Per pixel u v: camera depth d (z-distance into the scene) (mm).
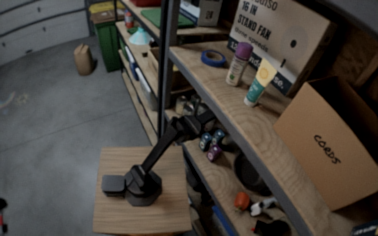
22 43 2862
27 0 2247
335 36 590
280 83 652
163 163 902
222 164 937
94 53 3305
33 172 1590
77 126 2113
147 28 970
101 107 2380
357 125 448
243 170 925
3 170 1474
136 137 2150
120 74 2915
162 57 918
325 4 482
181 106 1052
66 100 2374
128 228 669
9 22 2295
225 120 565
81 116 2227
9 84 2435
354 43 515
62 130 2033
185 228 706
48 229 1258
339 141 321
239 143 532
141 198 760
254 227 727
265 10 571
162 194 796
